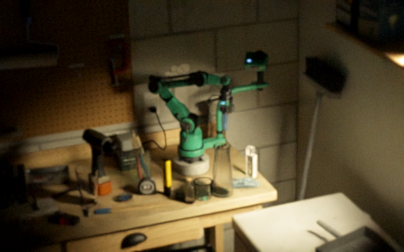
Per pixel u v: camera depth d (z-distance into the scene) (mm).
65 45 3166
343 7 2758
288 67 3576
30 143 3292
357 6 2697
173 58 3371
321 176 3540
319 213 2984
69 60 3195
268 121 3642
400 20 2577
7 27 3058
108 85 3291
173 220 2989
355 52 3063
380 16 2544
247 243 2863
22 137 3245
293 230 2874
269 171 3746
